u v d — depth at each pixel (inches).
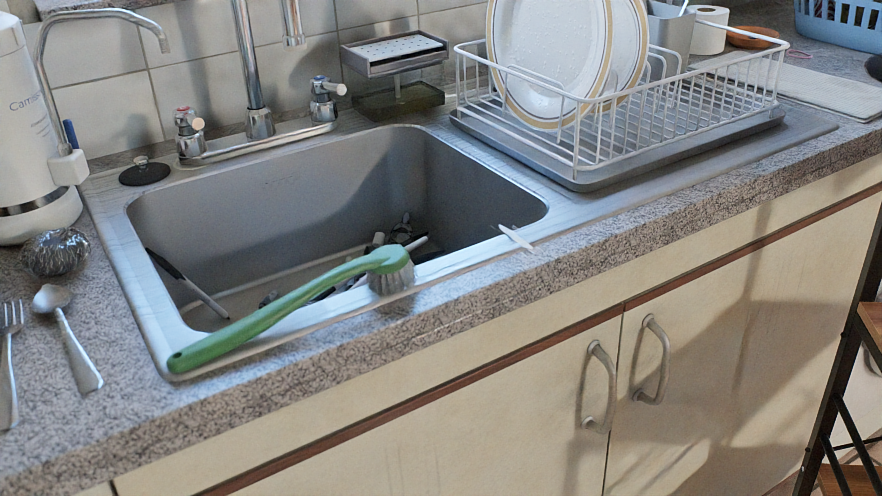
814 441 42.26
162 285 29.65
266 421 26.70
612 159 35.24
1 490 21.26
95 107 40.30
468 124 42.96
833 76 47.23
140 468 24.62
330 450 29.08
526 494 38.12
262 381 24.73
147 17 39.77
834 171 39.37
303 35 32.11
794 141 38.70
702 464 48.12
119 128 41.47
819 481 43.19
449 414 32.03
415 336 27.75
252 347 25.73
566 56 36.68
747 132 39.57
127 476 24.48
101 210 35.44
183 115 37.97
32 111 31.47
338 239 44.36
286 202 41.64
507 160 38.89
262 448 27.15
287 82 45.71
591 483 41.27
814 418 55.57
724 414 46.67
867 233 46.86
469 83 49.09
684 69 44.89
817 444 42.25
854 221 45.11
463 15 50.42
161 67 41.32
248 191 40.19
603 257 31.70
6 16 30.29
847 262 47.04
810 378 51.80
